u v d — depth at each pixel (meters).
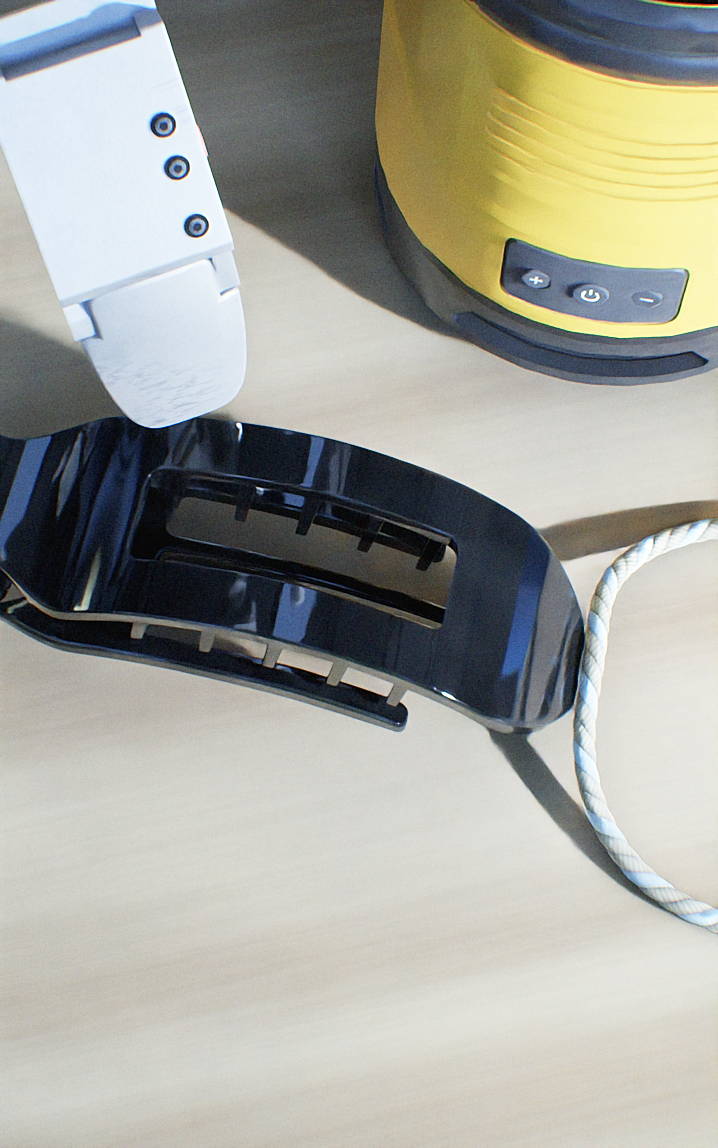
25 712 0.447
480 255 0.444
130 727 0.446
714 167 0.406
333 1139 0.413
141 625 0.417
